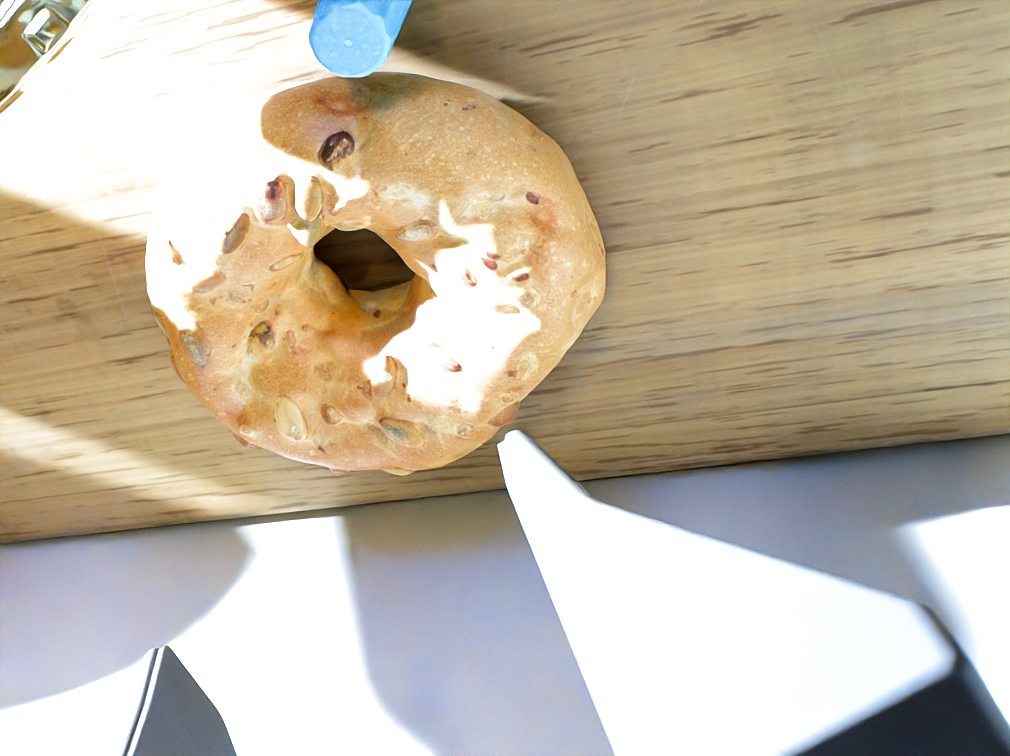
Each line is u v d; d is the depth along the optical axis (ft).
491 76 0.967
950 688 0.318
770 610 0.372
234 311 1.038
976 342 1.009
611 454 1.142
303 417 1.069
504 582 1.138
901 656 0.328
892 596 0.348
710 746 0.343
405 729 1.072
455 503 1.217
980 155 0.926
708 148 0.965
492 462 1.174
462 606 1.136
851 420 1.072
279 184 0.944
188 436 1.231
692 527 1.110
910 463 1.080
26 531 1.351
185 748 0.577
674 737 0.354
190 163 0.986
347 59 0.857
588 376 1.100
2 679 1.261
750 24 0.907
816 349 1.041
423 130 0.921
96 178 1.089
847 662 0.338
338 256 1.084
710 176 0.977
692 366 1.074
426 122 0.923
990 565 0.996
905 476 1.073
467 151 0.920
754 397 1.079
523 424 1.143
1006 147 0.919
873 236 0.977
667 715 0.362
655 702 0.370
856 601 0.354
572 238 0.951
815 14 0.894
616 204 1.005
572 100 0.965
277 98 0.954
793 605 0.368
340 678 1.128
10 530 1.355
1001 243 0.960
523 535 1.165
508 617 1.112
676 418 1.106
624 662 0.393
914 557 1.021
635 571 0.428
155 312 1.067
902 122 0.924
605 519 0.465
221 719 0.622
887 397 1.053
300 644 1.167
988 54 0.886
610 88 0.954
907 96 0.913
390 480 1.210
